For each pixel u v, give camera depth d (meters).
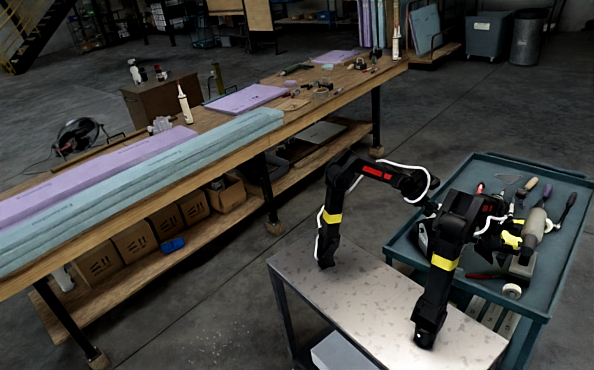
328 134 3.525
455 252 0.894
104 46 13.653
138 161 2.105
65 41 15.234
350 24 10.135
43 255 1.537
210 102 2.940
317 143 3.391
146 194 1.832
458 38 7.399
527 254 1.021
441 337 1.040
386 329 1.088
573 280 2.112
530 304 1.110
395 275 1.259
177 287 2.522
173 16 13.131
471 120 4.109
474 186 1.673
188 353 2.071
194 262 2.714
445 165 3.387
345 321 1.130
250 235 2.893
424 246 1.340
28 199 1.852
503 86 4.874
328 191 1.191
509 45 6.602
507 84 4.922
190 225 2.608
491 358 0.960
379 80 3.108
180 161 1.950
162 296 2.469
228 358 2.014
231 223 2.575
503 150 3.478
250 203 2.757
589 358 1.734
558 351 1.771
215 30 12.553
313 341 1.792
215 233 2.503
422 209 1.550
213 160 2.071
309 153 3.281
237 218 2.616
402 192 1.304
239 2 8.535
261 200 2.772
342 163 1.184
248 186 2.972
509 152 3.434
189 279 2.572
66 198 1.881
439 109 4.475
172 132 2.356
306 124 2.582
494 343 0.996
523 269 1.155
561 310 1.958
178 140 2.232
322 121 3.812
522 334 1.389
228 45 9.656
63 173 2.150
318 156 3.245
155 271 2.260
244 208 2.711
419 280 1.700
